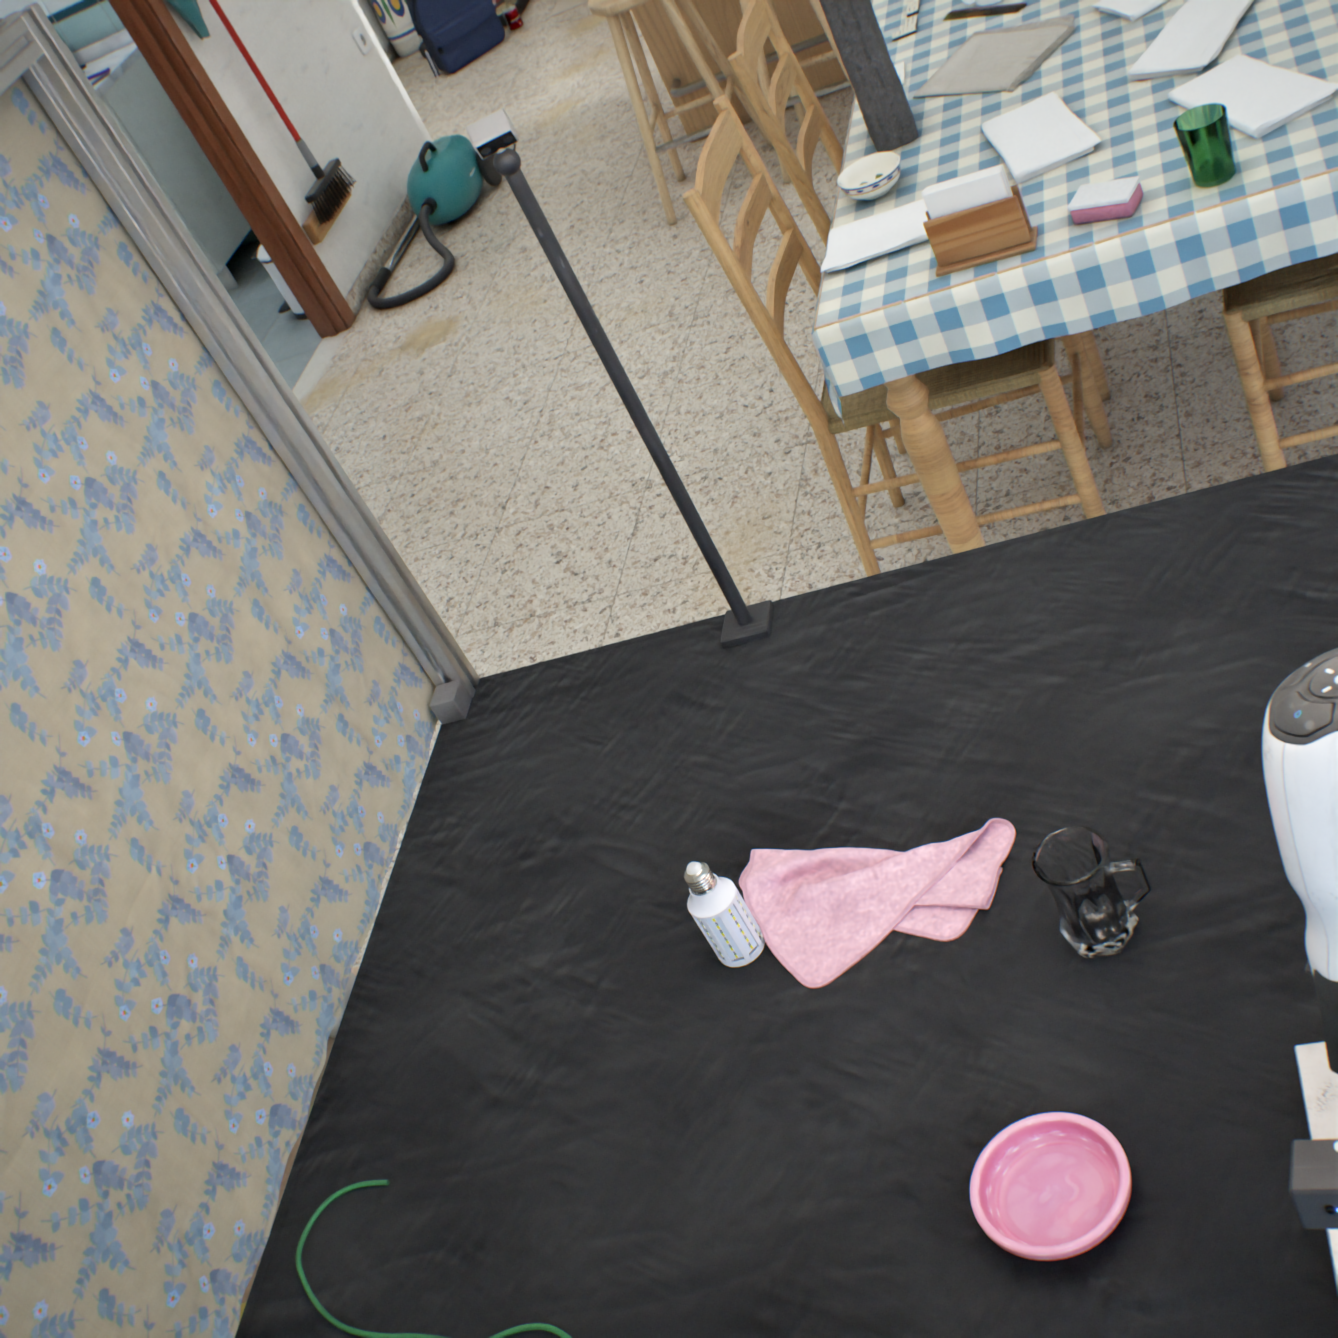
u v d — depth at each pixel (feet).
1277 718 2.385
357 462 15.651
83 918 5.016
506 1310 4.819
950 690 6.006
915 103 10.027
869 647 6.379
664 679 6.773
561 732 6.797
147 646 5.570
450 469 14.736
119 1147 4.922
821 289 8.744
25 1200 4.573
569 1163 5.124
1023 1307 4.183
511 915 6.089
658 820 6.142
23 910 4.819
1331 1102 4.186
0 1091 4.578
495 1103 5.435
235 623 6.065
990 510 10.998
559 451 14.135
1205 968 4.697
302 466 6.584
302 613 6.447
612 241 17.059
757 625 6.714
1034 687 5.836
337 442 16.183
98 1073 4.905
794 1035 5.130
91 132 5.750
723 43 17.427
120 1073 4.996
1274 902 4.765
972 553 6.547
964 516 9.279
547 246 5.776
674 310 15.245
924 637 6.288
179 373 6.109
